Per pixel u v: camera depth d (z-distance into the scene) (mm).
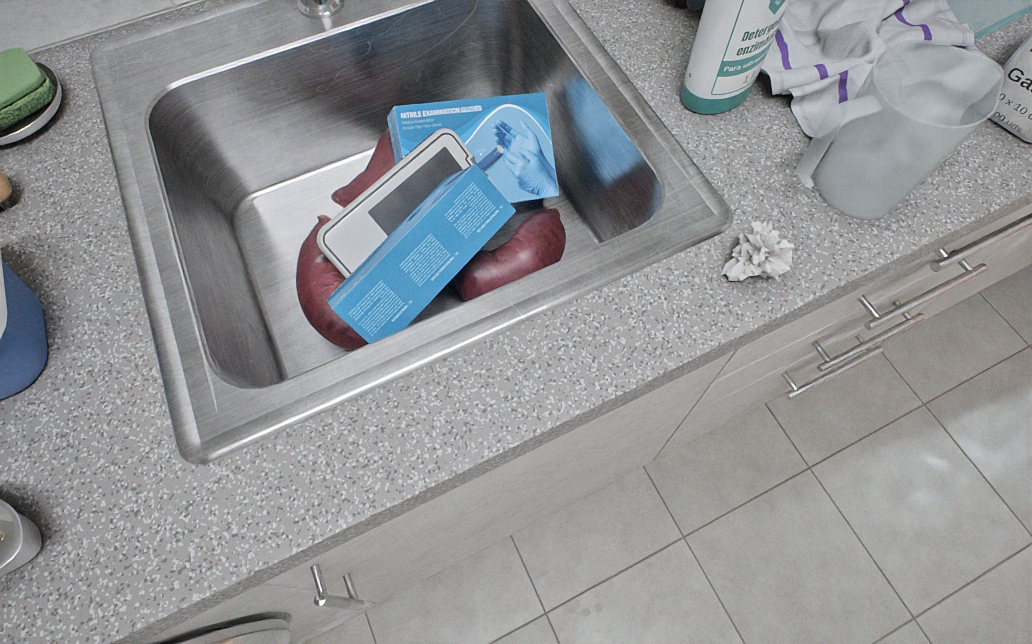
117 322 510
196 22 673
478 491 717
